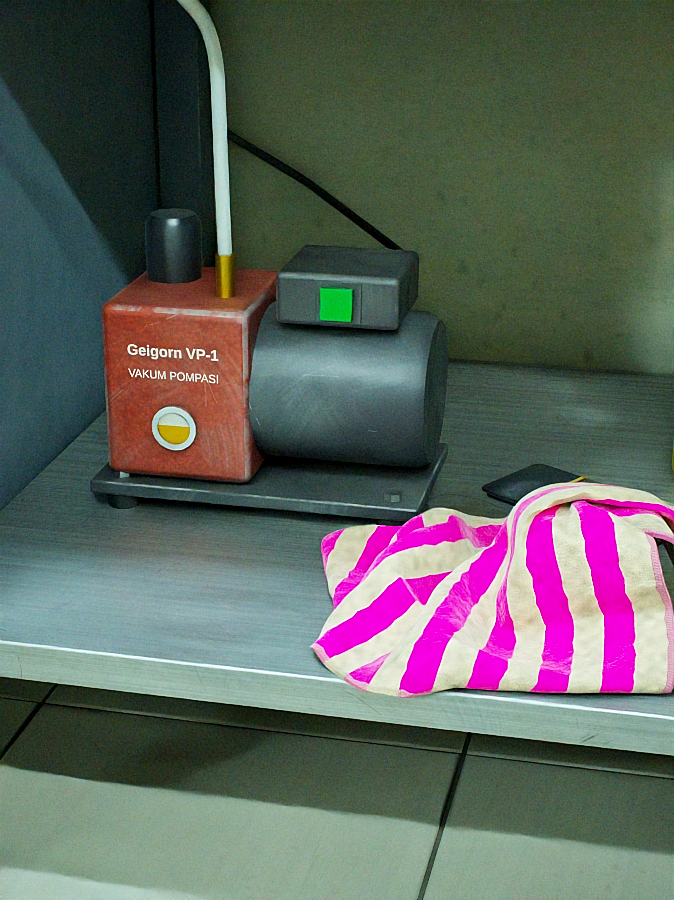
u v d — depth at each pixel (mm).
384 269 1130
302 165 1509
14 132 1169
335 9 1452
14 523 1168
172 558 1115
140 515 1181
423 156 1481
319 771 1223
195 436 1159
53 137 1238
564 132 1446
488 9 1423
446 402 1403
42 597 1060
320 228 1526
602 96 1428
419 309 1533
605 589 967
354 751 1249
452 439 1322
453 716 954
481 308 1519
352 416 1134
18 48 1163
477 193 1483
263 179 1522
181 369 1145
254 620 1032
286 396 1140
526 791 1199
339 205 1468
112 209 1374
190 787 1203
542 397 1415
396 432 1132
